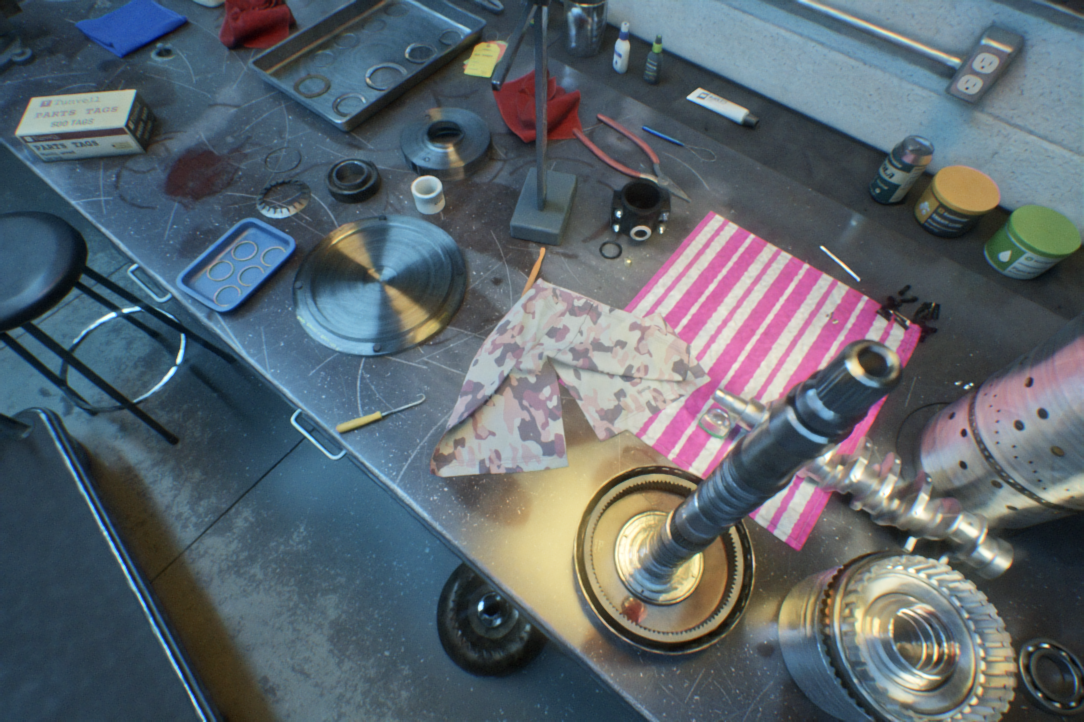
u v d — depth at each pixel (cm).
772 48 115.8
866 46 104.5
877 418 87.6
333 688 144.0
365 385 89.6
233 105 121.5
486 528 79.1
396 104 122.1
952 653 57.5
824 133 119.3
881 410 88.3
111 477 169.8
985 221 107.8
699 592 72.7
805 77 115.7
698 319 95.7
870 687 55.4
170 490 168.0
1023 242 95.3
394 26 135.2
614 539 75.7
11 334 193.5
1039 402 61.3
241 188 109.8
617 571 73.6
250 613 152.2
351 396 88.6
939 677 55.8
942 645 58.9
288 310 96.3
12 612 125.6
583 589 69.1
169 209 107.1
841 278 100.6
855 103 112.9
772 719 68.5
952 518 70.0
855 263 102.2
